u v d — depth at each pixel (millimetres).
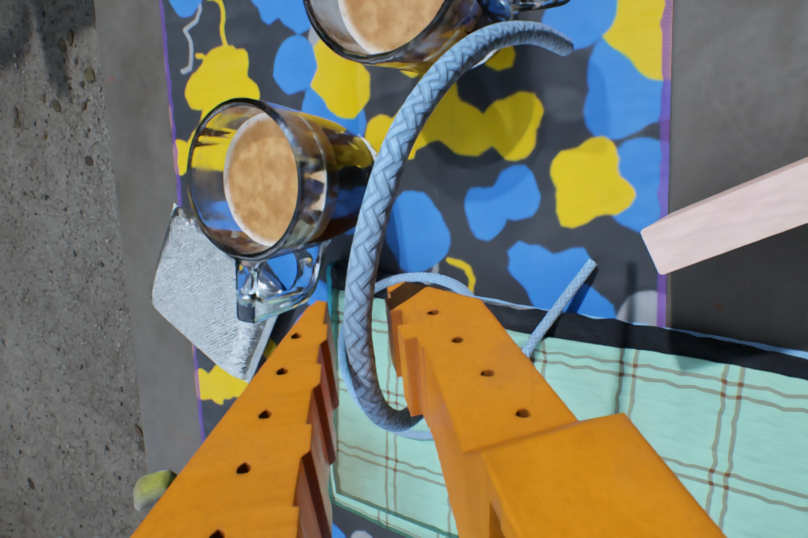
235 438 78
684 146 258
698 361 259
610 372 278
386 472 357
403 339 95
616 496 53
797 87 234
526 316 291
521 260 304
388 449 354
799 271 243
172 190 437
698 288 264
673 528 50
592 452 58
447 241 324
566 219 289
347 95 343
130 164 458
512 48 290
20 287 2440
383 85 330
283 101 369
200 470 73
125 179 464
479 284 318
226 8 382
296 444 76
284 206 291
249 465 74
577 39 274
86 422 2332
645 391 272
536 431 73
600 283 285
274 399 85
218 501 68
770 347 251
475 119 305
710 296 262
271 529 64
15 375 2575
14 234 2402
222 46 389
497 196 305
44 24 2079
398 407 345
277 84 369
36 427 2547
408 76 322
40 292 2365
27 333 2467
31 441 2588
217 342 402
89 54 1975
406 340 95
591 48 271
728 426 256
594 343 282
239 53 382
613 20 264
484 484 60
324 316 105
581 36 272
